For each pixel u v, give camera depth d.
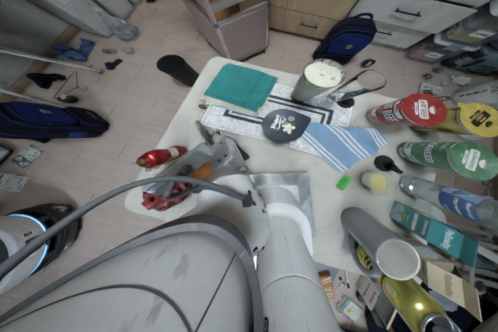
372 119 0.334
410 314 0.179
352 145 0.325
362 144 0.317
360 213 0.277
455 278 0.205
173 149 0.279
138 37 1.210
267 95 0.346
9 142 0.978
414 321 0.175
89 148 0.984
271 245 0.162
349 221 0.272
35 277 0.808
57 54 1.149
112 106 1.060
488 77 1.219
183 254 0.050
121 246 0.052
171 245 0.053
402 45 1.172
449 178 1.007
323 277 0.811
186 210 0.292
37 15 0.999
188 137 0.328
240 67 0.359
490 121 0.248
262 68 0.377
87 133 0.908
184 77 0.934
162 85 1.112
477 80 1.208
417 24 0.949
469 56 1.076
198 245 0.056
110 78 1.113
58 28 1.106
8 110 0.663
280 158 0.323
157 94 1.093
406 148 0.312
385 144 0.336
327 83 0.226
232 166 0.179
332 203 0.304
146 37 1.213
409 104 0.251
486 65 1.097
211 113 0.339
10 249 0.630
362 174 0.314
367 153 0.321
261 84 0.347
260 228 0.113
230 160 0.196
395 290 0.201
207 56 1.186
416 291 0.192
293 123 0.278
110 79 1.111
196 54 1.187
